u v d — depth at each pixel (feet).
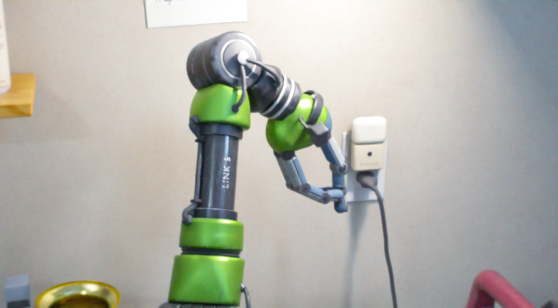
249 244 4.880
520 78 4.881
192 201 3.733
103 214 4.669
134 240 4.745
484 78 4.841
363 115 4.774
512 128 4.965
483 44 4.779
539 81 4.907
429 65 4.758
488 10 4.726
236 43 3.786
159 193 4.691
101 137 4.541
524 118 4.959
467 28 4.734
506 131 4.963
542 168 5.077
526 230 5.182
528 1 4.753
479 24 4.740
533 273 5.279
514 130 4.971
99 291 4.182
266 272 4.951
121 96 4.496
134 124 4.552
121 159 4.596
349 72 4.685
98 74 4.441
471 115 4.894
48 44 4.352
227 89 3.756
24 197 4.562
